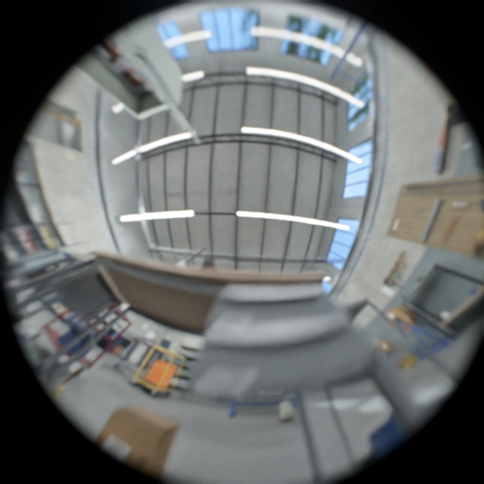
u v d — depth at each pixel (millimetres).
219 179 3596
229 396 75
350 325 171
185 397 972
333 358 108
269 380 93
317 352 127
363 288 2077
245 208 4067
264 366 116
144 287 419
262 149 3111
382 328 1198
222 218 4225
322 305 249
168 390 844
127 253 3193
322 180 3467
